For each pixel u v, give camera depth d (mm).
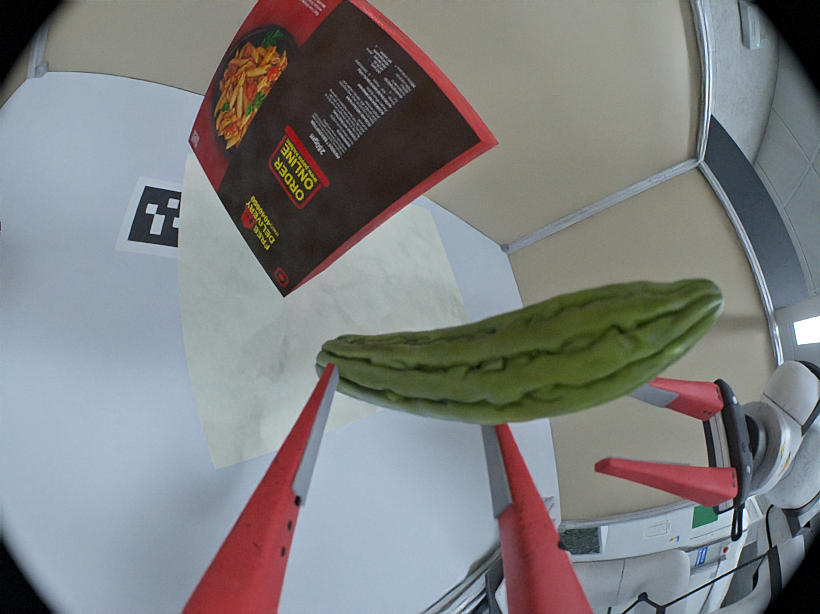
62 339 91
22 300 60
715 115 533
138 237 157
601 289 60
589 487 530
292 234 205
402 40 116
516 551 57
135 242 154
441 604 222
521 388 66
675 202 453
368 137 141
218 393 181
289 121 154
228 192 214
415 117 126
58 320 90
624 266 557
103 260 129
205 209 212
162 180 180
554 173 495
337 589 171
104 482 86
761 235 411
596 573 213
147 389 139
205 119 180
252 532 52
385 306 350
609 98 299
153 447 128
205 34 147
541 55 247
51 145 68
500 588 257
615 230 575
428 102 118
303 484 76
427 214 513
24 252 61
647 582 146
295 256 216
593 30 186
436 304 432
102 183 128
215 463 158
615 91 281
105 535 64
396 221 430
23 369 53
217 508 143
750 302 302
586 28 186
